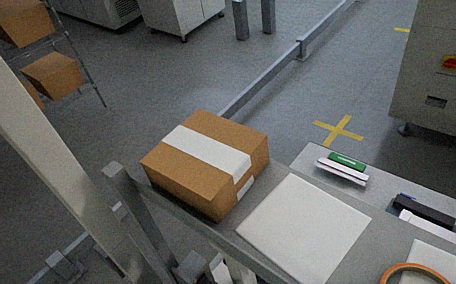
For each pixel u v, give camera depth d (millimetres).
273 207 548
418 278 444
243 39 3821
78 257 2068
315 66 3270
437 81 2037
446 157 2309
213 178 518
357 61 3226
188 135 595
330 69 3201
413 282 441
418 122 2288
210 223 544
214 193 498
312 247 492
